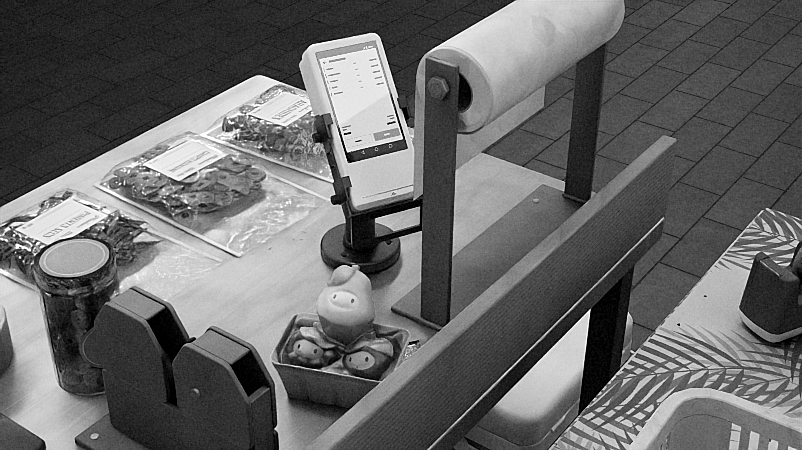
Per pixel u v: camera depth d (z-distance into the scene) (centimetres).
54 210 126.4
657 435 82.8
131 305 92.5
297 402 105.2
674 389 104.0
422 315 114.7
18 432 99.0
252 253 125.1
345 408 104.6
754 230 125.9
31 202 133.5
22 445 97.7
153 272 122.0
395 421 93.1
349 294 102.4
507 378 109.4
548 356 192.6
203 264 123.3
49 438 101.1
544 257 107.4
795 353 108.4
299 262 123.8
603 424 100.1
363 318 102.3
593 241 115.9
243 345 88.4
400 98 116.0
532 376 188.3
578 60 114.0
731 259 121.3
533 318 109.8
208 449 93.1
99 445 99.3
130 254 122.9
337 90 114.1
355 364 102.8
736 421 85.7
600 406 102.1
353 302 102.1
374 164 114.2
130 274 121.7
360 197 113.1
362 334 104.5
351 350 103.3
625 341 201.7
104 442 99.6
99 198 134.3
